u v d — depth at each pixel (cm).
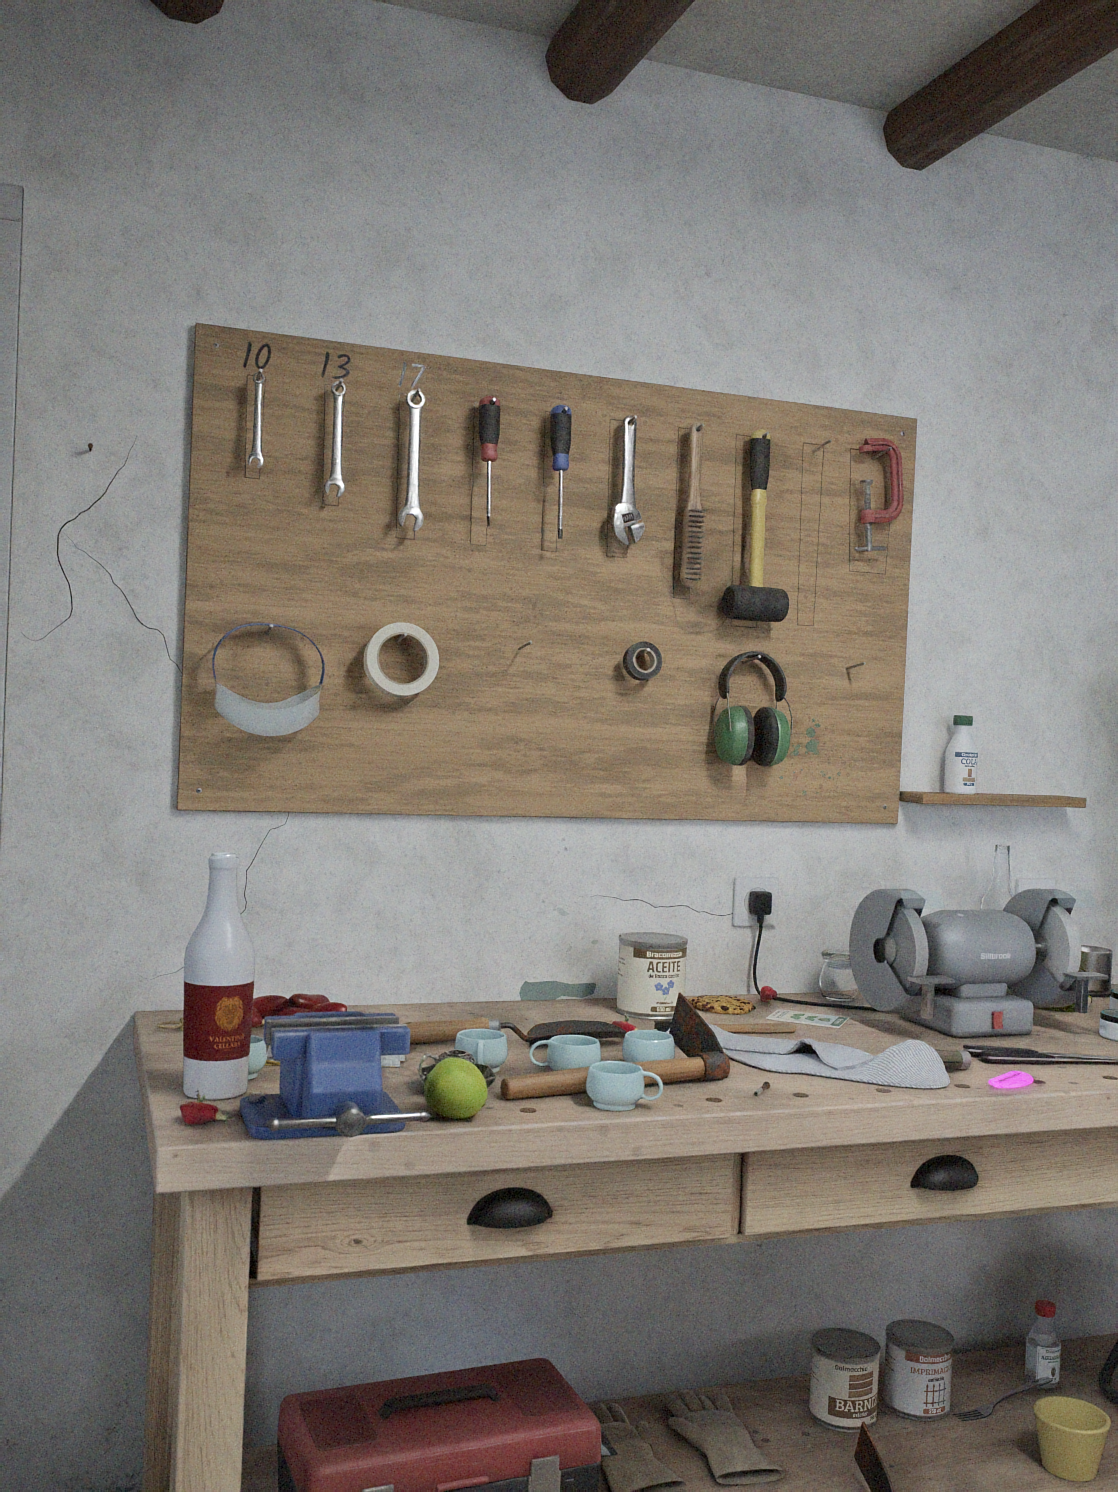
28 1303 200.2
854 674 240.4
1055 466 255.1
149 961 204.3
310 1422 179.1
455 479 215.5
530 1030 195.6
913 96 233.3
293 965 211.3
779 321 235.3
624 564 225.4
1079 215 255.0
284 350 206.2
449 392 214.8
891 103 237.5
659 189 227.2
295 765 208.7
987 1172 182.1
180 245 202.5
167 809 204.3
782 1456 210.1
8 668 196.5
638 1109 162.8
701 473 229.5
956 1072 187.6
